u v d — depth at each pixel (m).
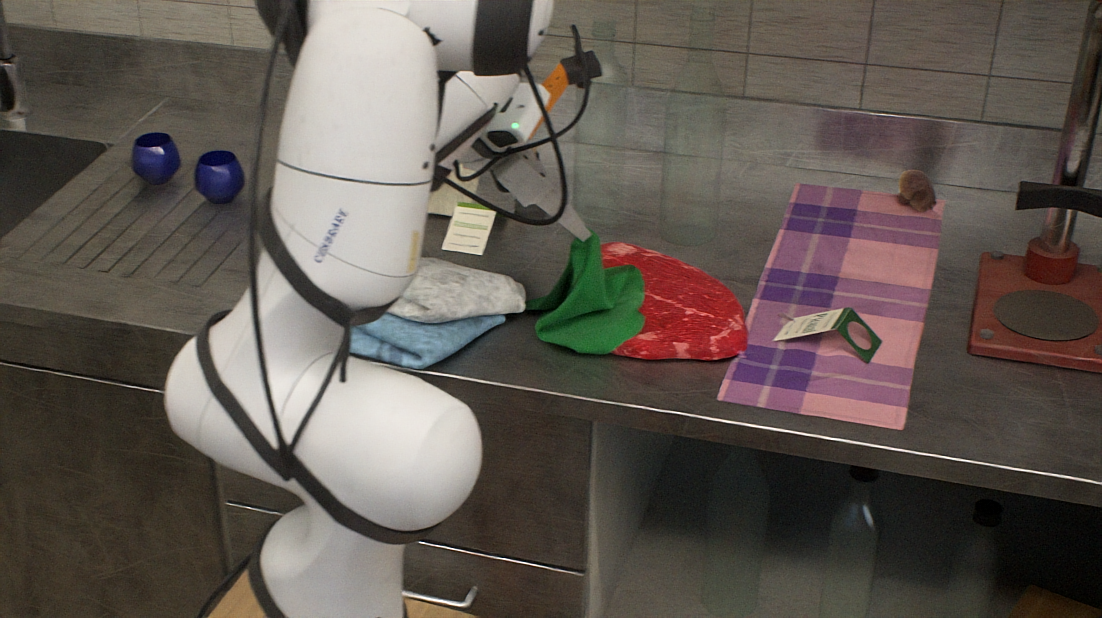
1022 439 1.608
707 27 2.093
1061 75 1.967
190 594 2.124
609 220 2.040
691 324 1.784
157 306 1.908
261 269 1.137
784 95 2.106
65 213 2.120
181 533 2.066
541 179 1.663
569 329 1.809
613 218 2.044
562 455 1.777
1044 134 2.001
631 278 1.857
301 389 1.140
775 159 2.146
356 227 1.087
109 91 2.467
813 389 1.698
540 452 1.786
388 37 1.065
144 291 1.939
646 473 2.152
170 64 2.406
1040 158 2.019
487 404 1.776
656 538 2.150
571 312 1.785
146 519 2.075
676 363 1.754
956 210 2.021
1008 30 1.960
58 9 2.439
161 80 2.428
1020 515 2.157
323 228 1.089
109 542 2.125
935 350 1.753
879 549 2.111
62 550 2.168
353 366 1.151
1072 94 1.719
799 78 2.086
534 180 1.662
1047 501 2.180
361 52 1.061
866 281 1.882
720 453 2.305
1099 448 1.590
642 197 2.090
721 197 2.080
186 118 2.368
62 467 2.078
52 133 2.344
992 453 1.591
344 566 1.184
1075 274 1.841
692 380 1.724
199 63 2.387
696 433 1.679
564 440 1.765
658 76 2.154
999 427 1.627
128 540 2.109
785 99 2.108
